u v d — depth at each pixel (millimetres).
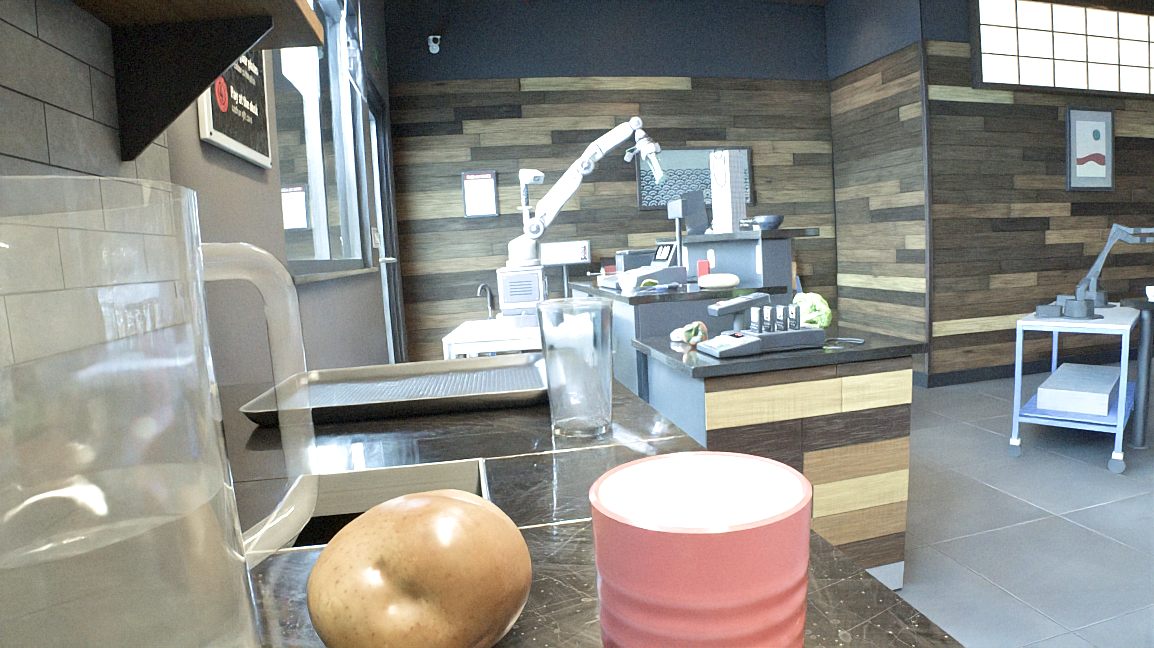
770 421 1740
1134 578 1801
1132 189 4630
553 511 425
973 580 1916
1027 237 4476
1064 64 4307
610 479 231
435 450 576
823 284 5499
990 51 4172
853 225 5193
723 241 2906
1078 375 3116
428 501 252
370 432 648
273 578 342
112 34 746
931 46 4139
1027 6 4191
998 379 4543
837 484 1808
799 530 191
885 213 4752
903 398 1814
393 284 4495
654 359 2199
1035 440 3151
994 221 4398
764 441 1744
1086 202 4561
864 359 1763
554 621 293
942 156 4254
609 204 5067
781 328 1855
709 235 2770
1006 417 3595
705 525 249
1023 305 4534
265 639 282
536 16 4776
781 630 190
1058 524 2215
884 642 255
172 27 759
